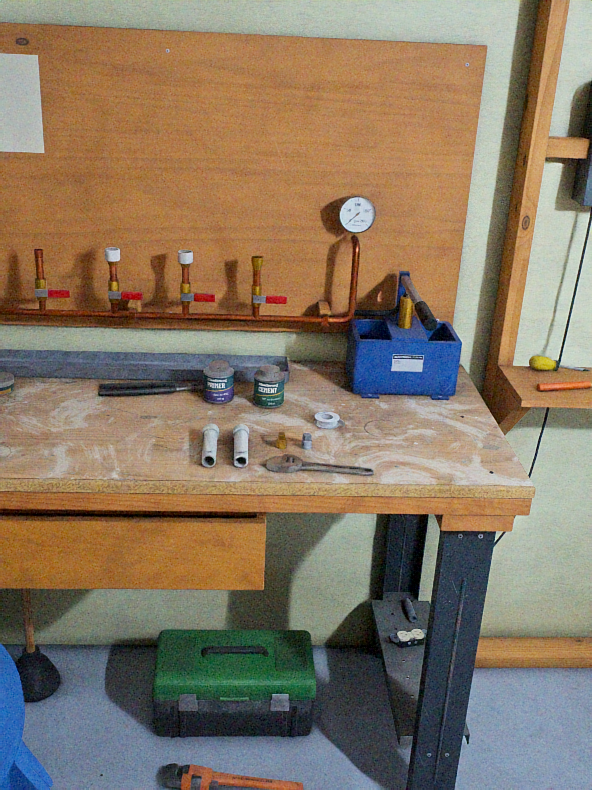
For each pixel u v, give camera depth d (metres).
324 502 1.649
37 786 1.296
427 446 1.799
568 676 2.492
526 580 2.508
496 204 2.067
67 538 1.667
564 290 2.161
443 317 2.151
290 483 1.636
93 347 2.159
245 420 1.870
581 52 1.940
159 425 1.830
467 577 1.778
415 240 2.070
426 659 1.876
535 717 2.341
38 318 2.100
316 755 2.189
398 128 1.965
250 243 2.053
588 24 1.917
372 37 1.906
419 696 1.938
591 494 2.403
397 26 1.899
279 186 2.003
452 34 1.911
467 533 1.735
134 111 1.922
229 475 1.652
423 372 2.007
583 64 1.950
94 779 2.091
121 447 1.734
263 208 2.022
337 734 2.255
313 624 2.532
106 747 2.181
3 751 1.242
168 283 2.082
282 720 2.206
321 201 2.022
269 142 1.963
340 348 2.193
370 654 2.538
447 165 2.004
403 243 2.072
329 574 2.465
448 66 1.918
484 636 2.581
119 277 2.070
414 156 1.992
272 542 2.413
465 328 2.188
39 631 2.493
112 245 2.038
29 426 1.799
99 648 2.509
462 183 2.022
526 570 2.494
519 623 2.569
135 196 1.996
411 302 2.002
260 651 2.235
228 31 1.886
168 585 1.722
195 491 1.625
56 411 1.868
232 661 2.220
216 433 1.759
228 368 1.935
